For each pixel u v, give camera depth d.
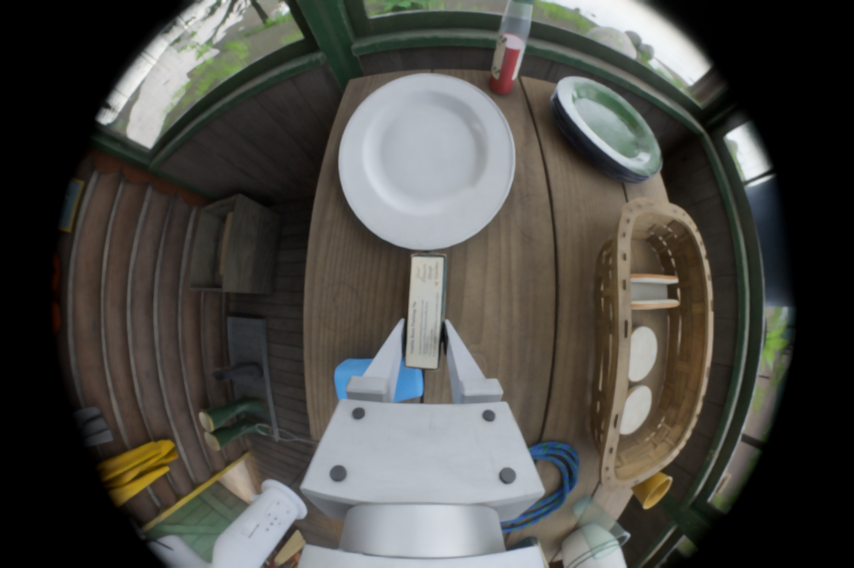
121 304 0.353
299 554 0.907
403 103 0.262
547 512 0.220
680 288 0.196
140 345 0.447
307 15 0.155
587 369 0.237
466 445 0.064
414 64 0.338
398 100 0.257
